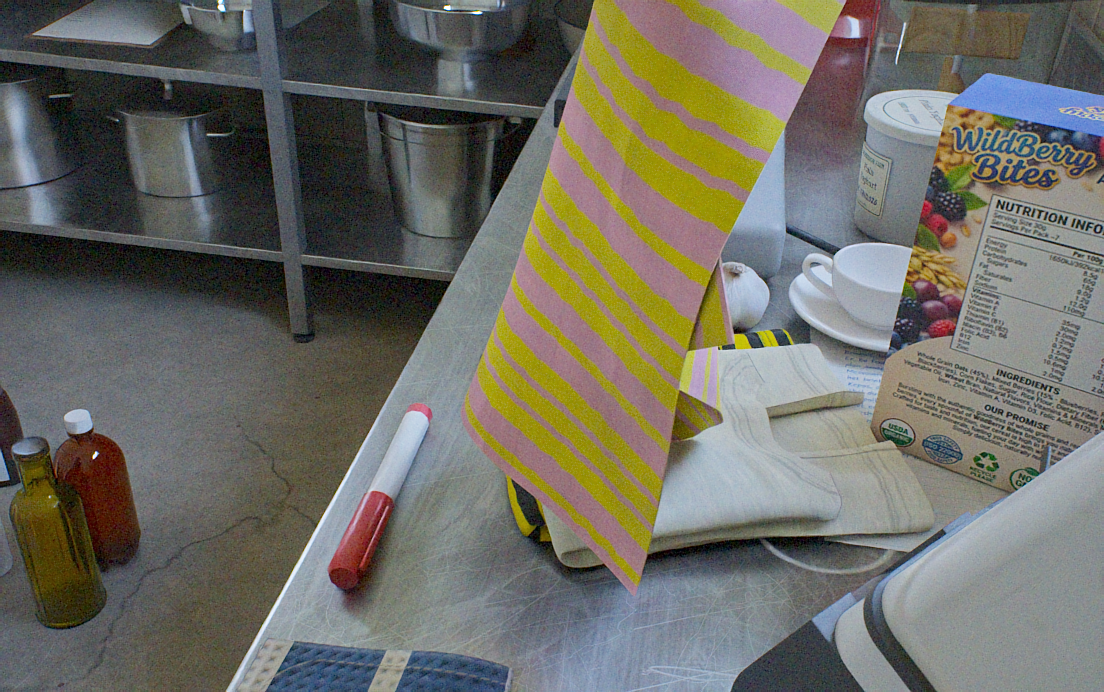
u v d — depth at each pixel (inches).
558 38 86.54
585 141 15.88
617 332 16.09
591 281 16.41
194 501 69.06
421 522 21.43
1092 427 21.49
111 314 87.93
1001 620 8.92
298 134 101.81
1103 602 8.24
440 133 79.54
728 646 19.08
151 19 83.93
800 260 32.15
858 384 26.45
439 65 76.24
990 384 22.28
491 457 19.64
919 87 46.63
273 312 89.43
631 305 15.55
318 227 85.57
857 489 22.05
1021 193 20.34
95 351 83.23
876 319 27.62
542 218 17.46
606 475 17.48
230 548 65.58
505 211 34.13
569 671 18.43
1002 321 21.58
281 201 79.28
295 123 101.21
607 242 15.76
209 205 87.90
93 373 80.71
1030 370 21.69
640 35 14.27
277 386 80.33
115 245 98.06
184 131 86.25
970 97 20.66
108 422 75.70
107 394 78.52
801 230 32.36
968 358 22.31
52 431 74.58
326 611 19.34
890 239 33.19
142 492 69.60
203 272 94.64
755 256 29.98
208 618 60.81
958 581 9.12
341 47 81.43
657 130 14.29
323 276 95.13
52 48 77.19
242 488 70.31
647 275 15.01
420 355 26.66
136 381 80.07
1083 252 20.18
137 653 58.56
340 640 18.79
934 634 9.38
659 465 16.12
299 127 101.36
